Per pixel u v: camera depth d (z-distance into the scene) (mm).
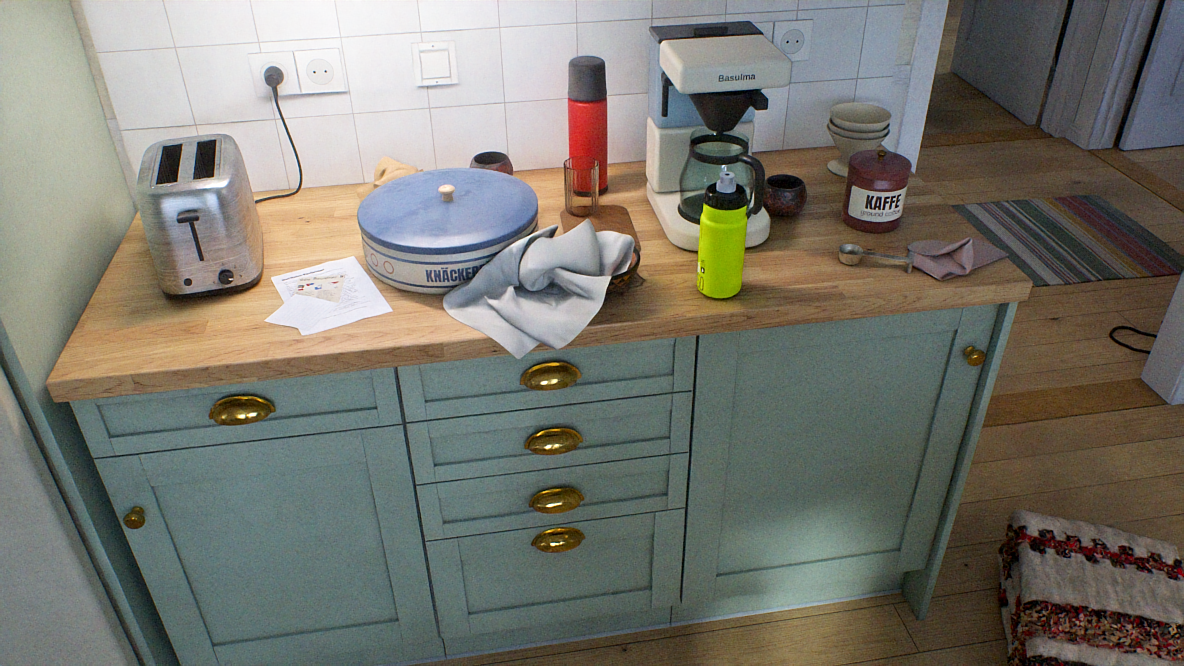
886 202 1650
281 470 1551
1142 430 2592
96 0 1622
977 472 2459
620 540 1794
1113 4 3974
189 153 1552
